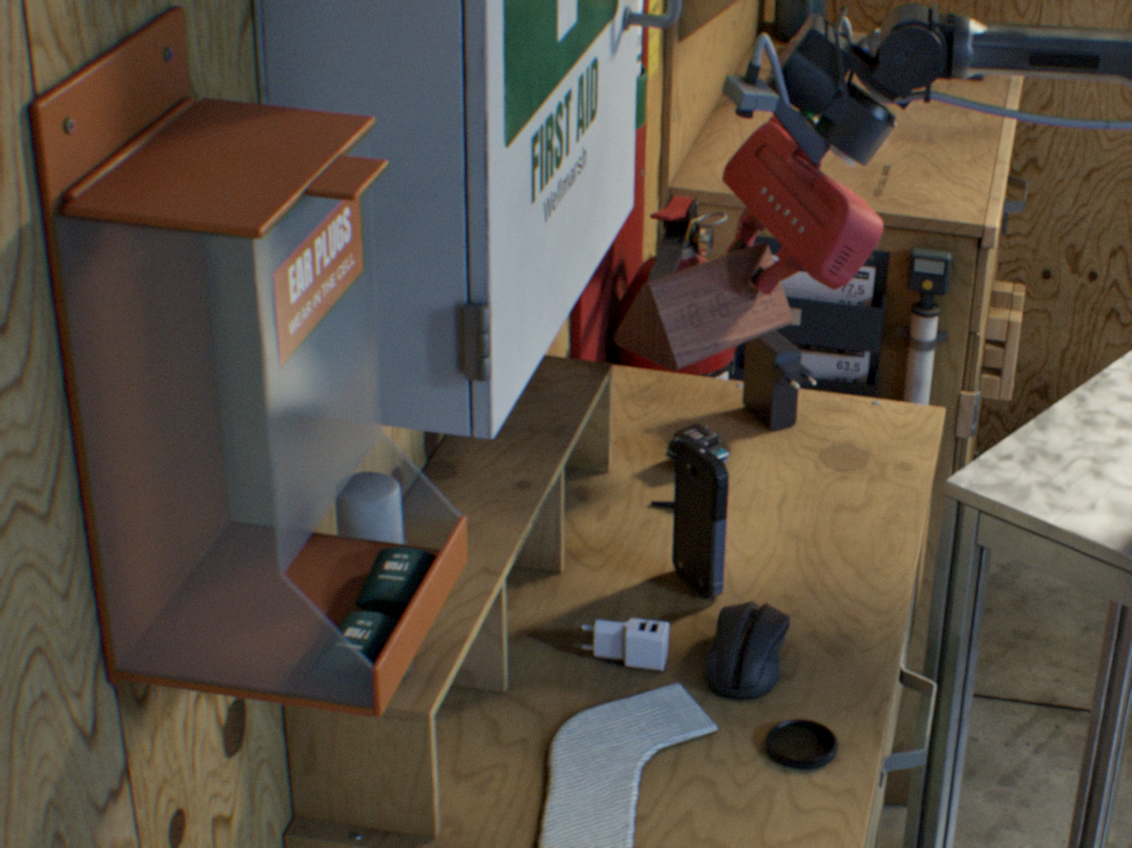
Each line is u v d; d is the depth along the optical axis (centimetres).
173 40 100.6
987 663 321.5
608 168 147.4
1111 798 250.5
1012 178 280.1
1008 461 189.5
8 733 93.8
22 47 86.7
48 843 99.5
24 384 91.1
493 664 150.1
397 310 120.4
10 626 92.7
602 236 148.5
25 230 89.3
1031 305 350.3
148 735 110.6
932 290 243.3
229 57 109.5
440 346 121.3
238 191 93.3
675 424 190.5
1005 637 328.5
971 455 304.6
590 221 143.7
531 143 123.7
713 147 255.4
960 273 245.2
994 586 341.7
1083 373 353.8
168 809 114.7
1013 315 280.1
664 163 241.2
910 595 168.4
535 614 160.9
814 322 247.2
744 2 282.0
